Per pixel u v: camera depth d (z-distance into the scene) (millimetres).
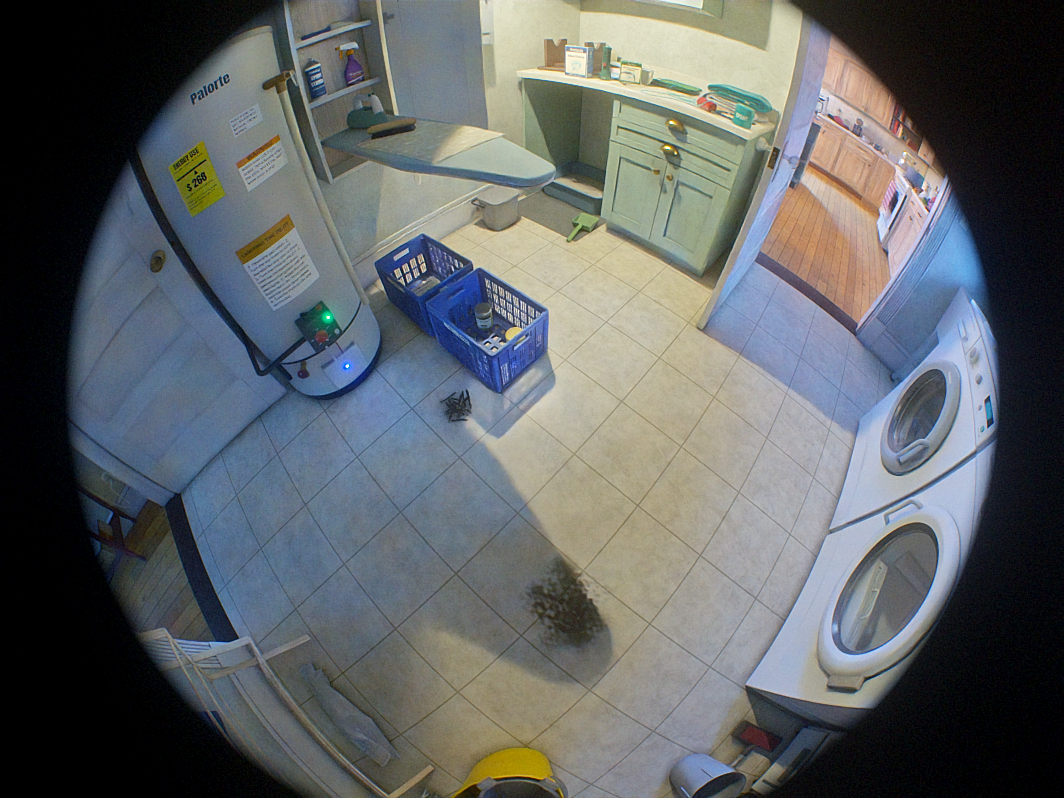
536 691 865
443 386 1455
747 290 1772
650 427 1347
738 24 859
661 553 1098
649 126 1306
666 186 1492
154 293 682
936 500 480
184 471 1122
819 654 559
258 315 927
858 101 1980
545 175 695
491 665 914
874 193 2689
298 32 597
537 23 1277
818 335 1611
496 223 1973
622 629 969
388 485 1234
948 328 854
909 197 1642
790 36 709
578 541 1133
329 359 1237
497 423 1366
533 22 1258
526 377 1472
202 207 557
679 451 1292
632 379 1462
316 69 766
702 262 1651
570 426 1356
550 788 491
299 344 1052
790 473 1217
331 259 1052
